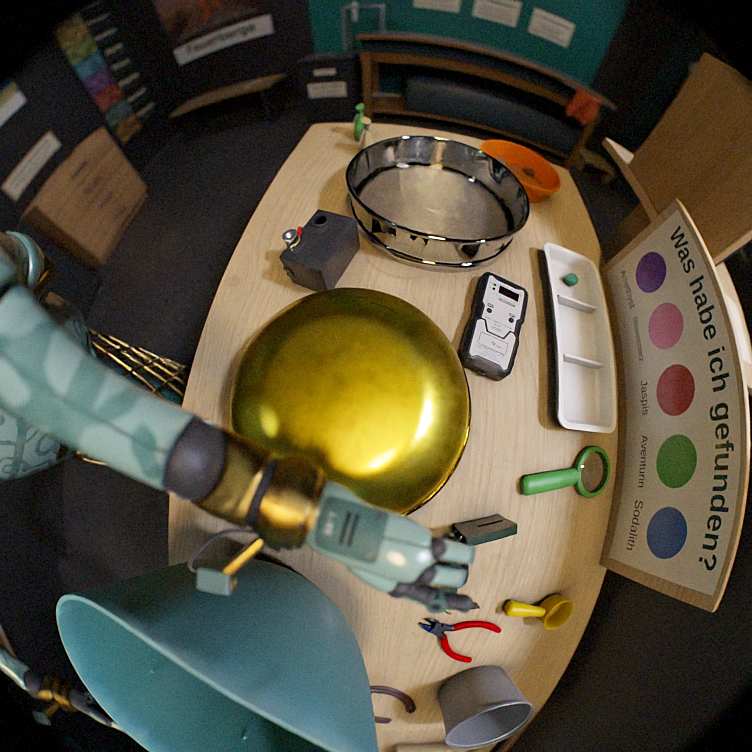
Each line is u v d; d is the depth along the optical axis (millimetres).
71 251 997
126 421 90
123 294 1203
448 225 392
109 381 85
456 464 309
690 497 155
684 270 184
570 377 336
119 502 935
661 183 212
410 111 1426
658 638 115
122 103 739
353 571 140
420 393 245
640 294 281
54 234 755
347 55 973
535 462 314
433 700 225
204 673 60
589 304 361
